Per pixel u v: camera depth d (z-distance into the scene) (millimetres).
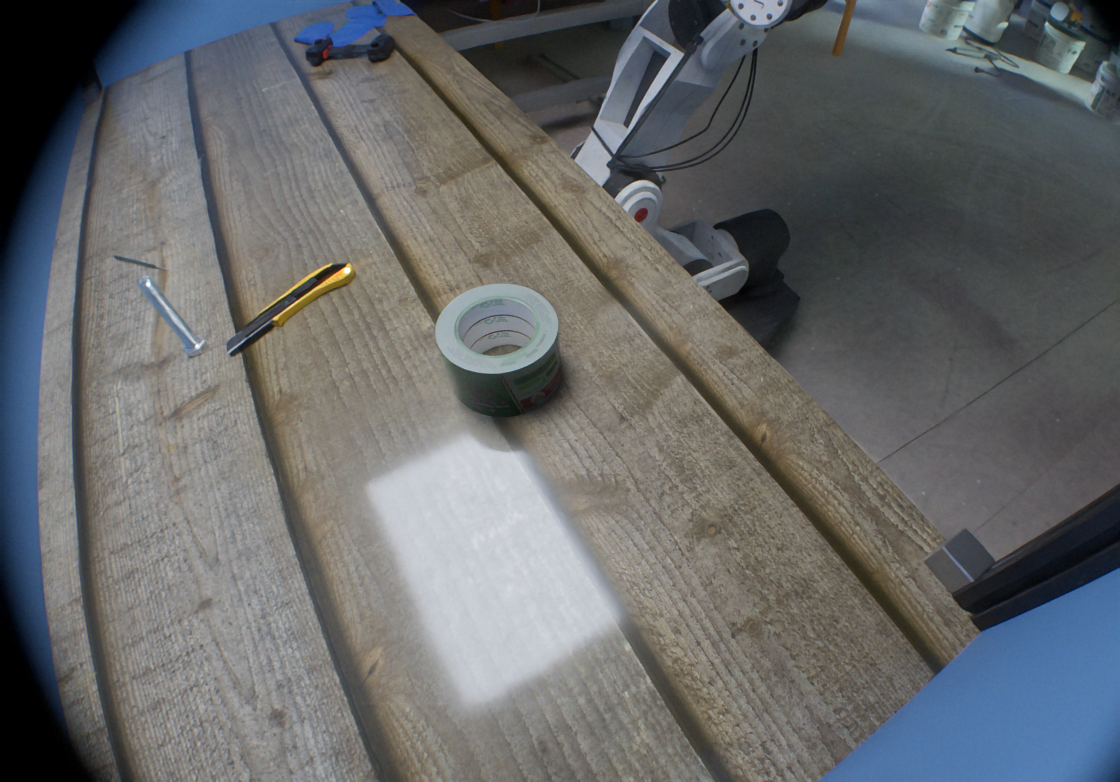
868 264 1816
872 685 431
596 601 463
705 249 1372
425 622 447
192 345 585
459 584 466
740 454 549
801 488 530
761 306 1440
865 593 474
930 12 3089
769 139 2242
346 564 471
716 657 441
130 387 566
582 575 475
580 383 591
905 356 1591
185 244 703
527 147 846
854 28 3094
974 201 2083
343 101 927
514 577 472
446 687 420
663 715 415
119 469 509
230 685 408
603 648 442
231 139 857
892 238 1905
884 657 443
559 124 2238
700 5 796
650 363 610
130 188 783
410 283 667
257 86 969
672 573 479
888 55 2885
